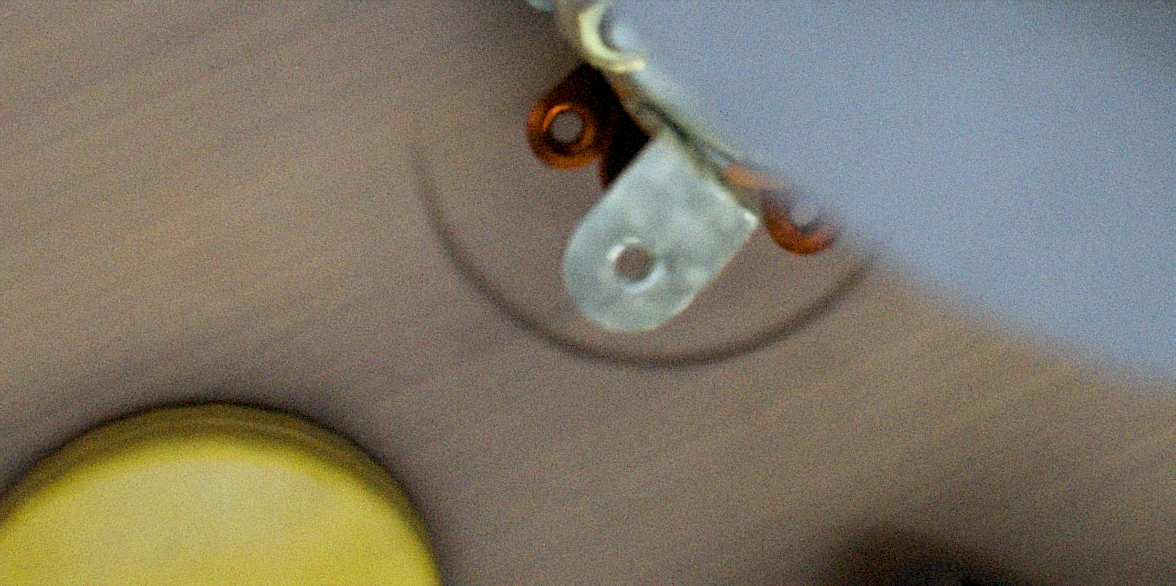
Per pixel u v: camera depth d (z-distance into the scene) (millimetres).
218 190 169
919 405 194
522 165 176
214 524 163
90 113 164
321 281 173
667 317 137
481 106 173
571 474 185
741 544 192
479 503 183
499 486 183
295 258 172
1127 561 206
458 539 184
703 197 135
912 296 190
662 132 134
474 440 182
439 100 172
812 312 188
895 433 194
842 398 191
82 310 168
